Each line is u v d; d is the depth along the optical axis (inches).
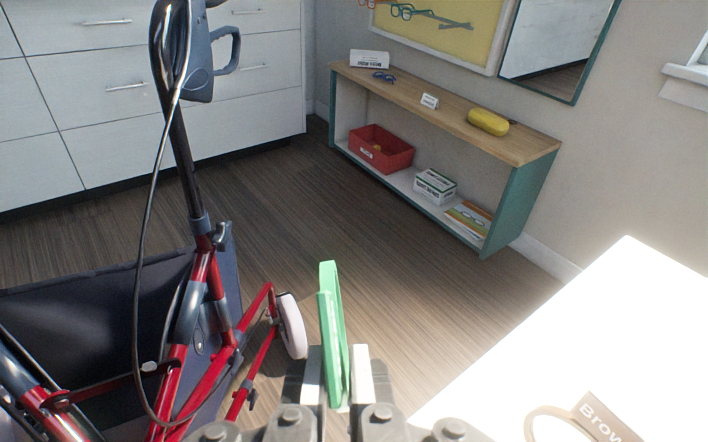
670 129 40.38
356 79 63.23
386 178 69.08
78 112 52.75
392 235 61.81
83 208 61.38
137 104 56.75
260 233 59.87
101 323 26.97
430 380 43.06
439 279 55.10
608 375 12.29
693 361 12.94
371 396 4.47
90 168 57.51
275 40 64.48
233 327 30.29
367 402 4.36
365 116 79.27
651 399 11.77
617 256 16.84
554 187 52.83
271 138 74.54
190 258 26.83
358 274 54.70
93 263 52.67
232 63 22.02
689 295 15.32
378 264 56.55
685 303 14.97
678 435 10.98
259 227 60.95
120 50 51.91
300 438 3.75
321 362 5.16
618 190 46.47
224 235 20.41
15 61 46.05
